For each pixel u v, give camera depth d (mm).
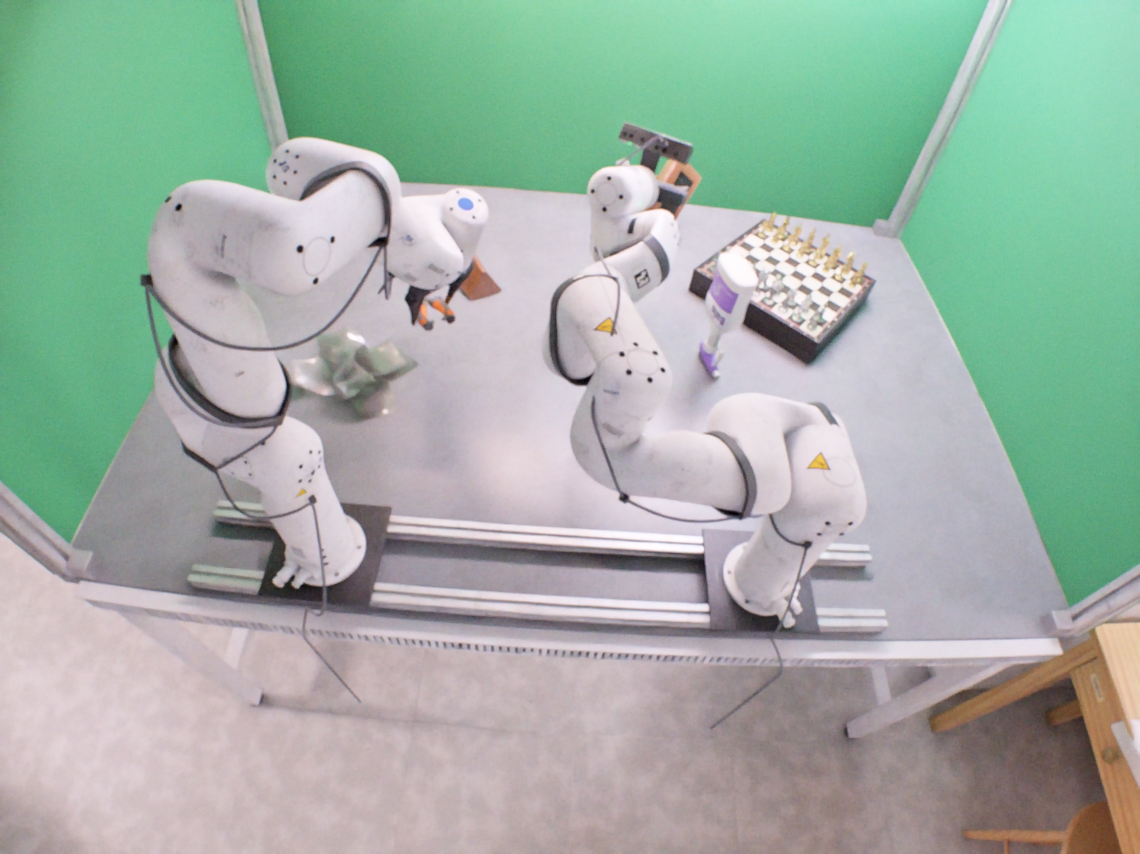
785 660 964
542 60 1418
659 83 1452
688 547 1014
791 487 767
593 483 1115
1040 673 1317
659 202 1029
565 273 1483
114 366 1045
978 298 1353
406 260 773
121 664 1656
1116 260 944
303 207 512
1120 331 937
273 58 1407
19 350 810
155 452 1081
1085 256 1019
